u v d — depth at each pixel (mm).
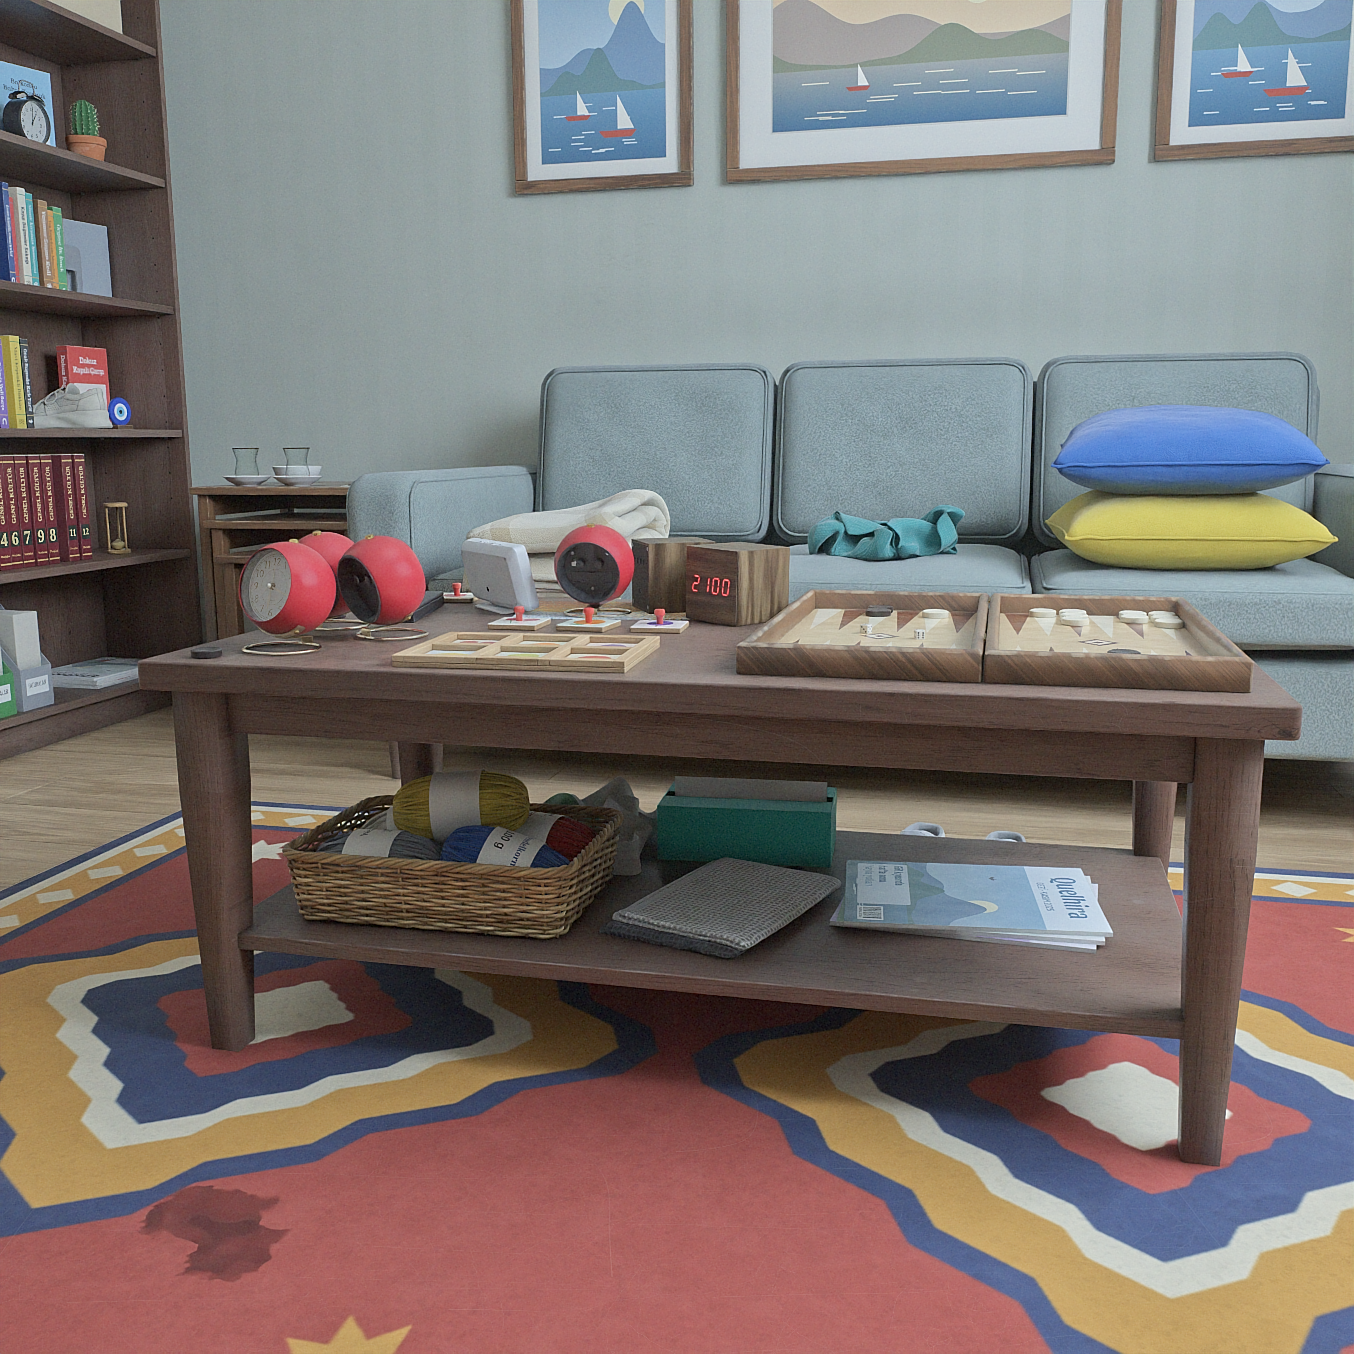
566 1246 1065
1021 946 1343
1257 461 2077
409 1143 1223
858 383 2783
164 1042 1432
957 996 1224
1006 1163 1183
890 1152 1202
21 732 2804
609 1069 1365
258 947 1388
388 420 3335
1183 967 1176
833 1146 1213
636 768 2650
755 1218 1102
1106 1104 1286
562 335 3189
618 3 3013
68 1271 1035
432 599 1684
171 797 2453
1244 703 1074
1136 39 2781
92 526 3380
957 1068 1362
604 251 3130
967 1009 1213
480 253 3204
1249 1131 1234
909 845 1680
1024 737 1158
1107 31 2771
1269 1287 1006
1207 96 2756
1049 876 1512
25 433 2765
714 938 1325
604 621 1534
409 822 1461
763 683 1175
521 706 1227
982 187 2904
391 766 2578
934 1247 1060
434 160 3192
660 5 2991
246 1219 1103
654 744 1242
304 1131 1245
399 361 3301
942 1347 943
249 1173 1174
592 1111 1280
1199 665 1121
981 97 2862
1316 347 2798
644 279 3118
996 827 2232
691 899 1425
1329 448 2825
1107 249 2864
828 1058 1387
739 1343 949
